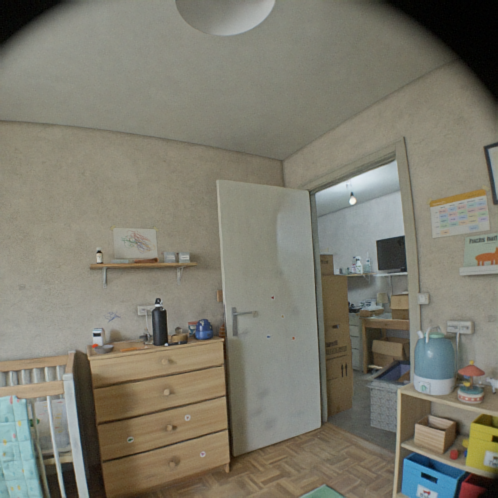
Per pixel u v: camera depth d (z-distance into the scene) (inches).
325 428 91.10
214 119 75.46
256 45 49.99
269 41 49.00
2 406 41.95
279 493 61.86
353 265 165.60
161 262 82.14
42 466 44.91
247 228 81.87
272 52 51.91
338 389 101.71
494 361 48.63
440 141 55.27
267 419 83.00
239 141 88.42
